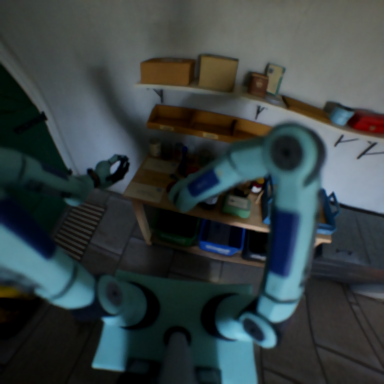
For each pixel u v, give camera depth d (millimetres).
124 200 1903
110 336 421
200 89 696
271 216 294
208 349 419
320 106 747
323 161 230
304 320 1155
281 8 530
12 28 808
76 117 1220
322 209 981
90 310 302
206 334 451
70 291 264
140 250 1555
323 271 1181
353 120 643
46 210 1425
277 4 526
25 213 230
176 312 497
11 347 967
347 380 971
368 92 645
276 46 613
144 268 1449
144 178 1074
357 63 589
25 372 906
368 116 601
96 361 381
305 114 658
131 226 1707
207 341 435
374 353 1066
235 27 599
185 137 1176
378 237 1009
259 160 284
